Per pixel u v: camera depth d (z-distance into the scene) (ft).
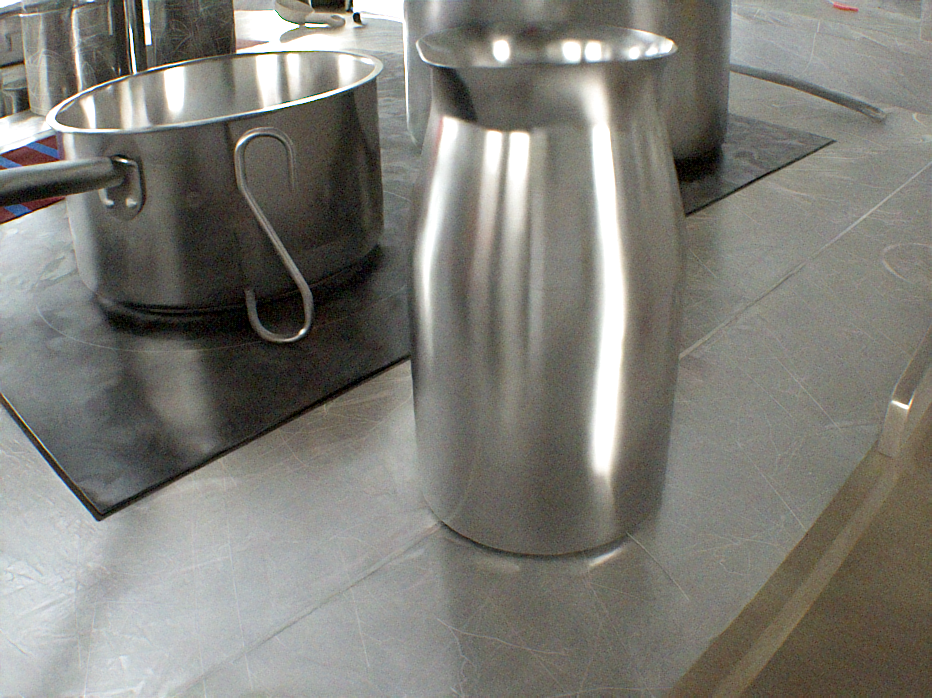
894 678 0.855
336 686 0.819
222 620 0.895
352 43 4.072
